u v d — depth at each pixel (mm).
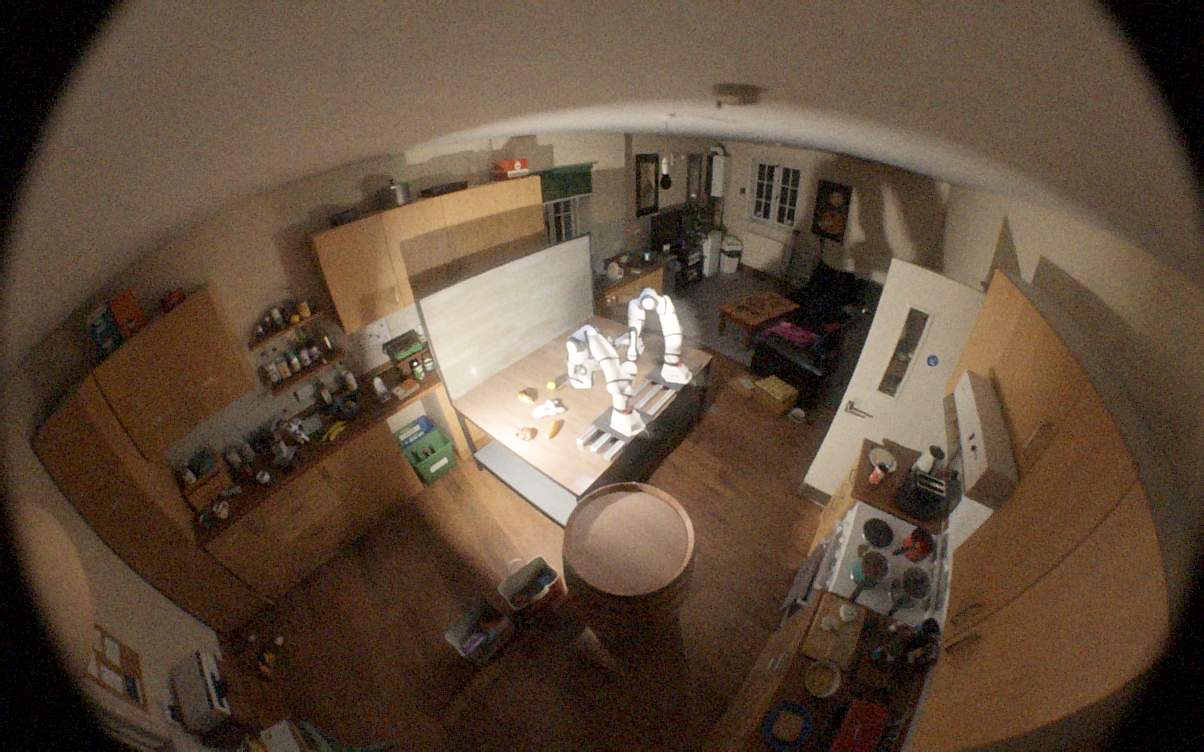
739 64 425
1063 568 262
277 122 327
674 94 802
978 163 664
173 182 273
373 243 2011
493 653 1708
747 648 1743
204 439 1526
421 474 2733
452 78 443
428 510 2634
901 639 890
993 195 1548
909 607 1063
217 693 618
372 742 1131
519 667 1703
